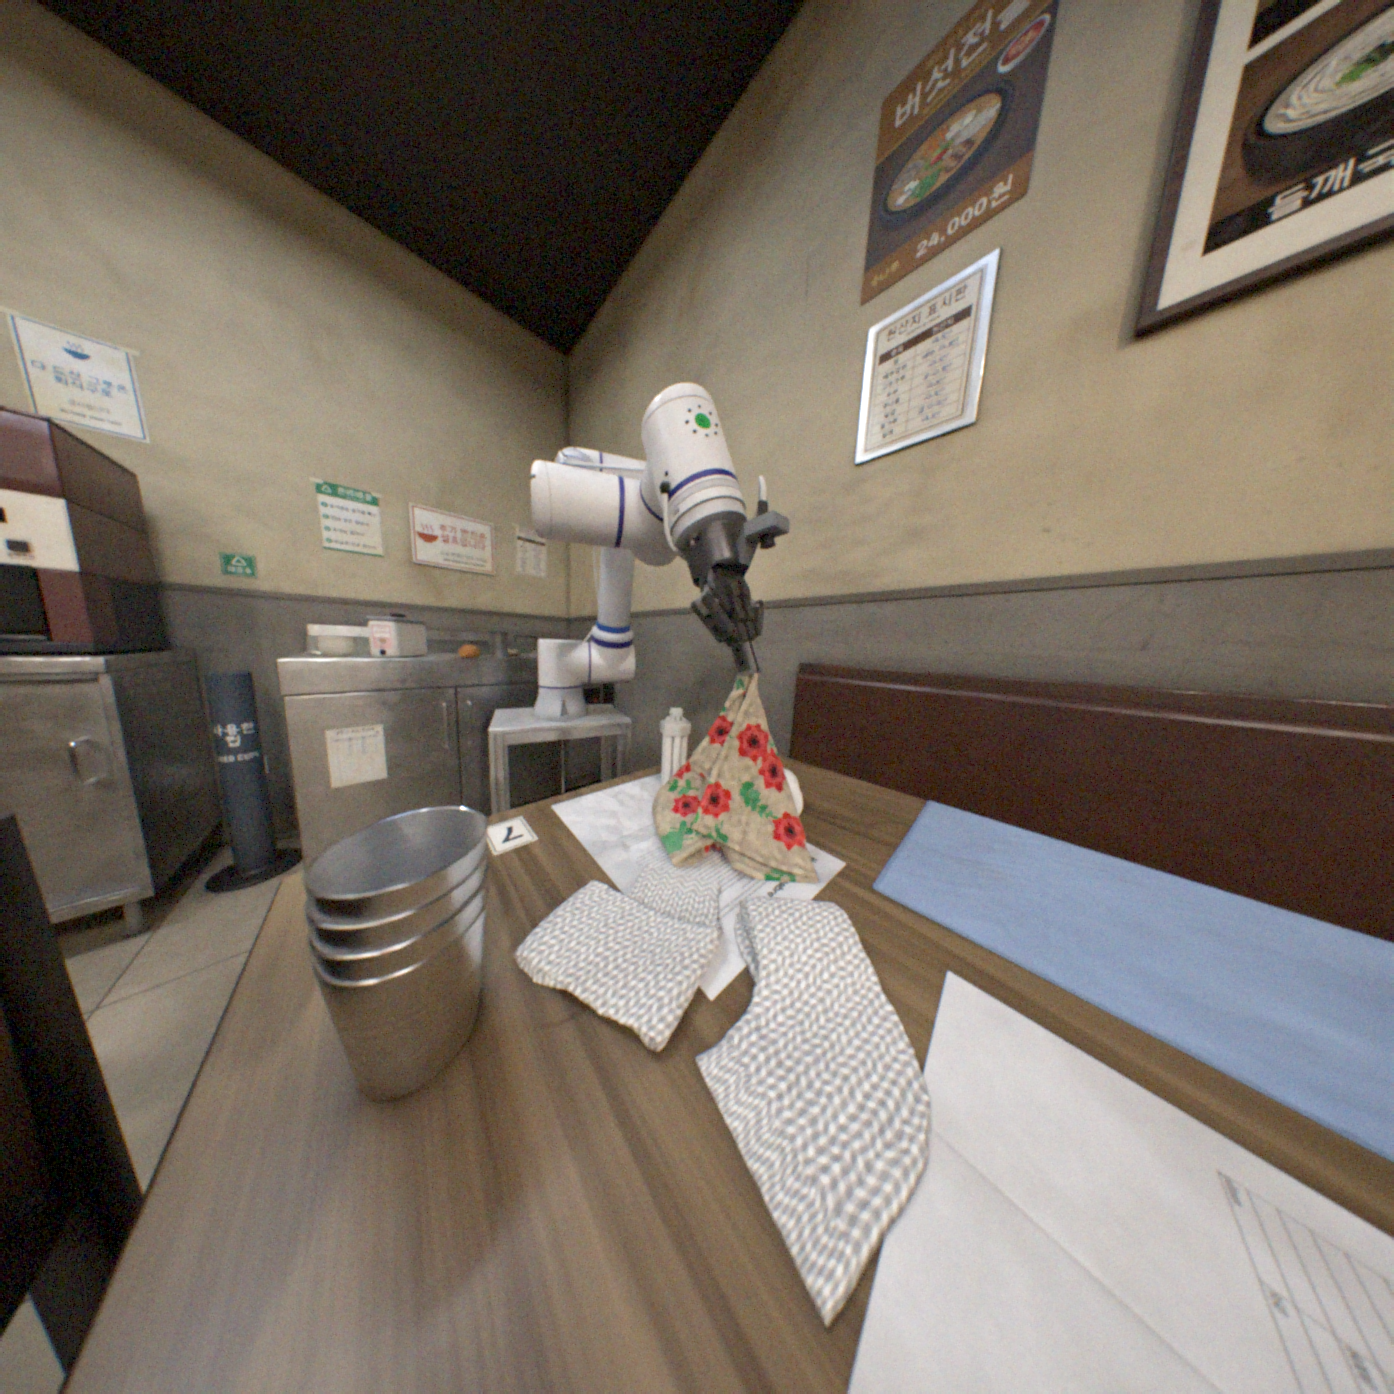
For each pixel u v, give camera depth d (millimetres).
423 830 192
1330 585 449
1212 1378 99
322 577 1468
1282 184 448
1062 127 594
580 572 2121
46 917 143
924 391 758
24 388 998
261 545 1341
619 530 468
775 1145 141
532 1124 147
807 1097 156
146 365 1127
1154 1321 108
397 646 1212
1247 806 458
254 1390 93
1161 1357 102
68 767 861
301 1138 140
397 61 1023
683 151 1188
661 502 393
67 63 984
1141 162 538
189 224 1148
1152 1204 131
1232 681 506
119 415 1104
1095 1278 115
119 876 932
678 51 988
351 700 1121
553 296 1707
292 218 1294
